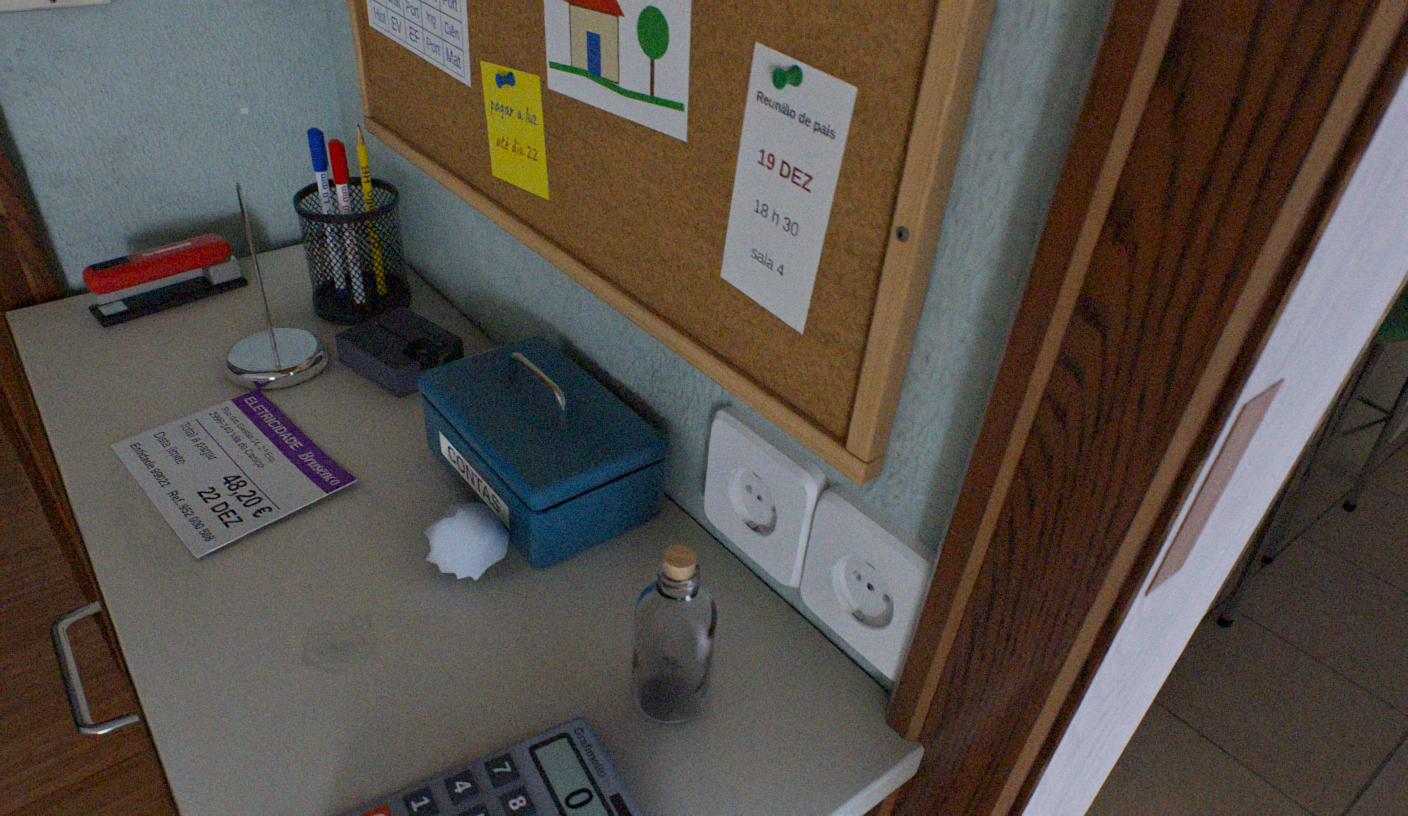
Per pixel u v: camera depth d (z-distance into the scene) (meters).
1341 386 1.281
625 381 0.597
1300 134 0.239
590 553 0.552
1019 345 0.324
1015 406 0.334
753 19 0.385
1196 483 0.307
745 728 0.456
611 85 0.481
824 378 0.424
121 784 1.335
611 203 0.520
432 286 0.821
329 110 0.859
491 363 0.603
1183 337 0.281
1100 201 0.285
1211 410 0.292
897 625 0.439
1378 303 0.337
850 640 0.473
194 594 0.511
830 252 0.394
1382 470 2.099
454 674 0.475
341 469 0.599
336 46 0.819
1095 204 0.286
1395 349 1.916
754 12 0.383
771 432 0.488
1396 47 0.225
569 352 0.647
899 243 0.356
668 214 0.480
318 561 0.536
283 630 0.493
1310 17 0.229
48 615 1.585
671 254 0.489
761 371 0.460
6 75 0.697
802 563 0.490
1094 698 0.389
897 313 0.369
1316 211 0.251
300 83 0.830
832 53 0.357
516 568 0.539
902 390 0.402
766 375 0.458
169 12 0.741
